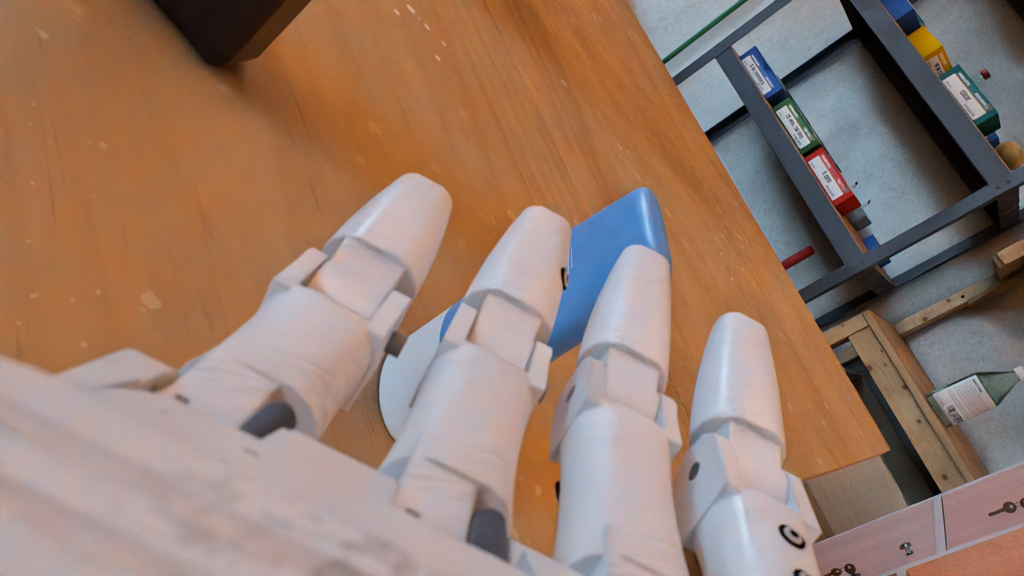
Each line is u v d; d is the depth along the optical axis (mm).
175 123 240
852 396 958
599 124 676
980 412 1877
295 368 70
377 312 88
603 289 128
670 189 764
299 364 71
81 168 202
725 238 855
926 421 1876
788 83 2739
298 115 298
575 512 78
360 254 97
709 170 1021
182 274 209
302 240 259
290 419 61
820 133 2672
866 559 1541
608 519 74
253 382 65
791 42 2775
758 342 126
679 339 527
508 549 60
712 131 2875
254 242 239
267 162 266
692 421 115
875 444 906
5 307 165
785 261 2547
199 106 254
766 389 117
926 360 2392
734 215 986
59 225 187
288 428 60
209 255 221
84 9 235
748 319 131
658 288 127
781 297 936
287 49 319
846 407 886
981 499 1528
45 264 178
